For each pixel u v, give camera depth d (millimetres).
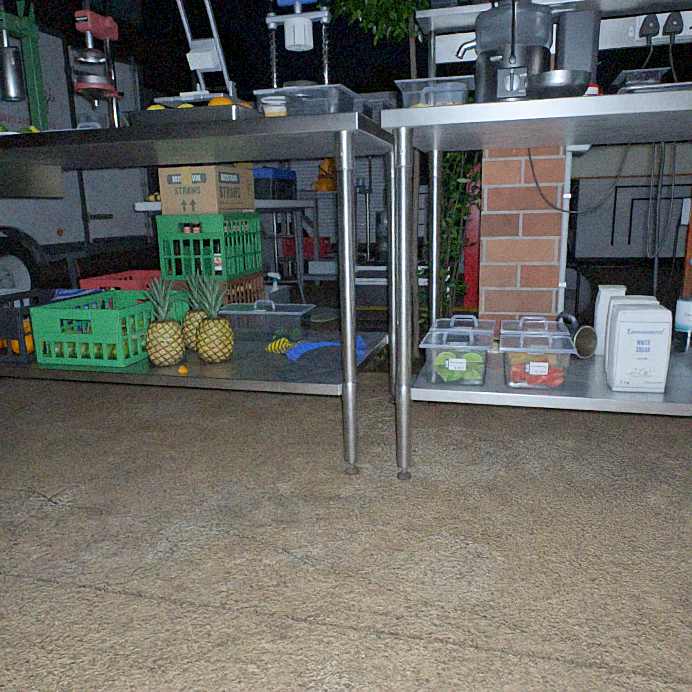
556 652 957
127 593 1136
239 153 1898
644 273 5833
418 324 2811
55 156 1848
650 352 1395
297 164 6440
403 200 1414
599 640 980
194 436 1909
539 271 2040
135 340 1863
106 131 1543
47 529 1368
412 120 1345
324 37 1848
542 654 953
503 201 2021
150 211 3206
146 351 1877
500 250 2058
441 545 1265
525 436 1843
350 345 1527
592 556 1212
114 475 1640
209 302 1773
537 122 1335
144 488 1559
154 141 1519
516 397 1439
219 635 1013
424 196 6323
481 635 997
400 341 1490
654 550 1228
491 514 1386
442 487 1524
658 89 1247
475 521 1357
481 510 1405
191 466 1686
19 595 1133
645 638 981
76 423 2054
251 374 1664
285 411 2123
